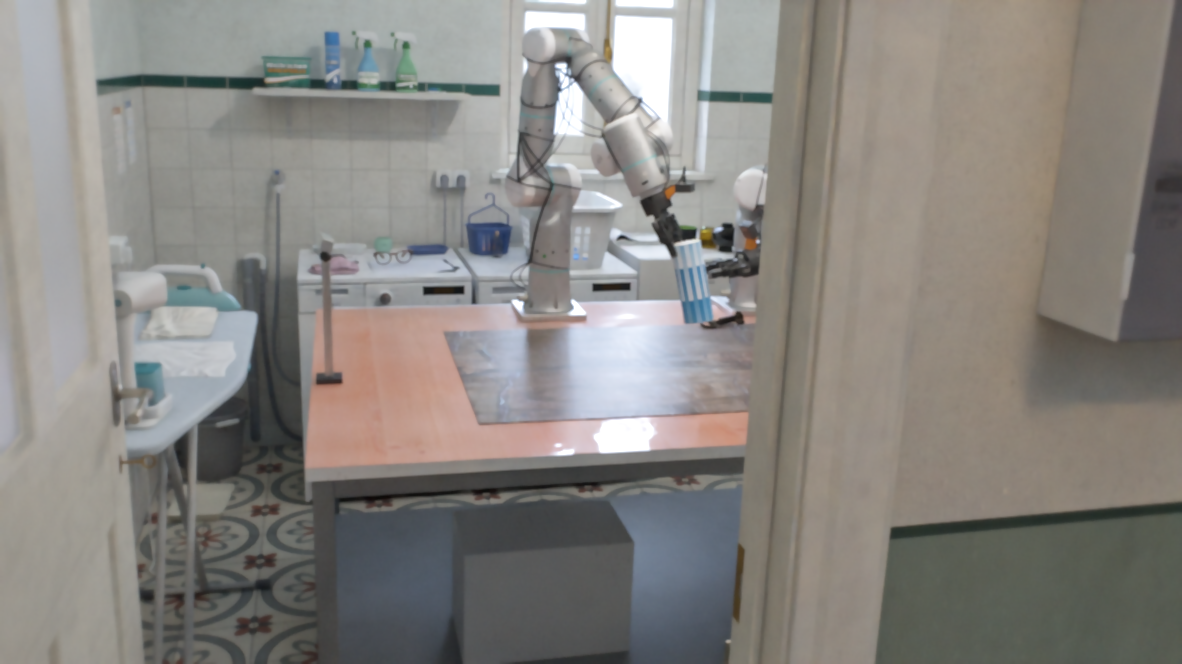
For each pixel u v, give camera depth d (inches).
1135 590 44.87
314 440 79.52
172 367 94.88
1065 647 44.67
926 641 42.63
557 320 118.91
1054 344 40.47
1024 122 37.63
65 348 57.48
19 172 48.58
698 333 115.05
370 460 76.00
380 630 100.00
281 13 154.17
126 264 122.17
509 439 81.20
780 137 38.32
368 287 141.93
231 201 159.11
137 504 136.70
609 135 101.51
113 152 128.18
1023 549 42.70
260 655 111.27
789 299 38.93
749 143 178.17
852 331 37.30
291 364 167.81
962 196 37.76
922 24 34.88
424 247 161.47
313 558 133.02
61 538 53.97
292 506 148.00
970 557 42.10
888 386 38.19
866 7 34.50
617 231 167.86
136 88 146.76
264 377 167.23
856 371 37.67
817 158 36.56
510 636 94.67
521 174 114.24
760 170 120.35
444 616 102.91
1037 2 36.54
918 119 35.74
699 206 178.77
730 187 179.33
